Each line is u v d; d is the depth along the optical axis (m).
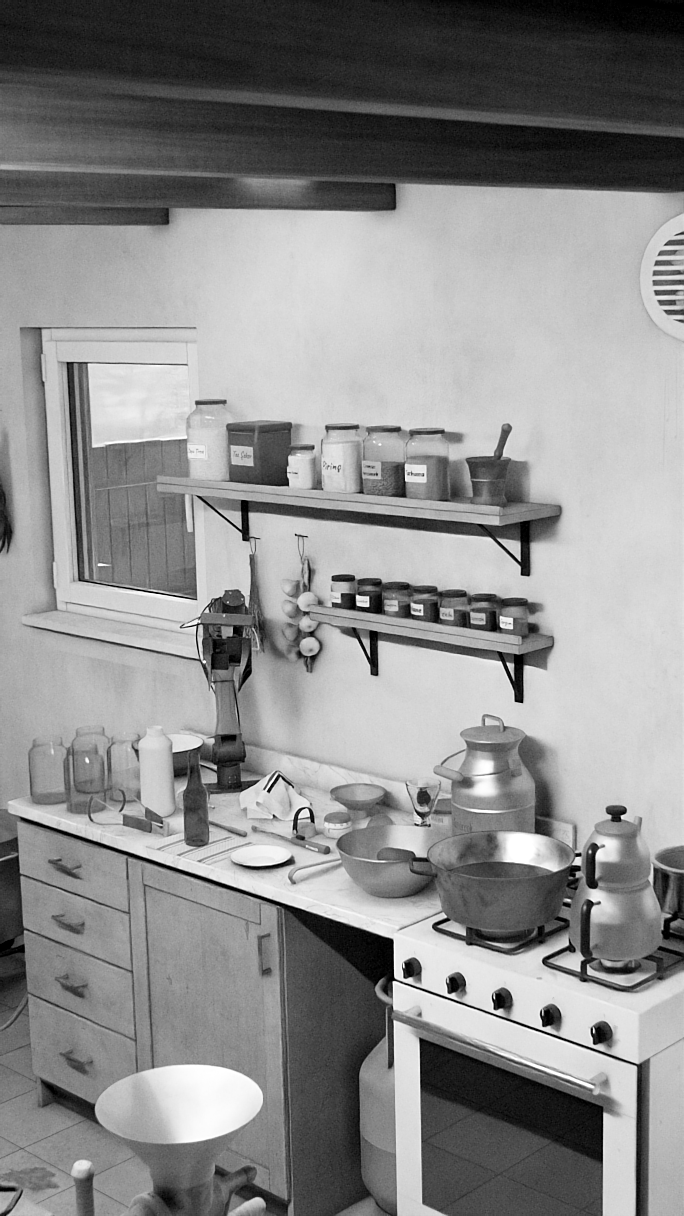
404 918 3.568
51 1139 4.453
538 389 3.824
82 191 3.376
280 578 4.504
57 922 4.410
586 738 3.880
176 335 4.756
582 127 1.934
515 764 3.824
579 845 3.941
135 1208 2.241
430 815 4.075
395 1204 3.879
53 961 4.450
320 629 4.428
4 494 5.268
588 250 3.675
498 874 3.527
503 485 3.778
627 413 3.669
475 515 3.720
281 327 4.358
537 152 3.087
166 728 4.934
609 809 3.233
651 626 3.710
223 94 1.513
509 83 1.746
